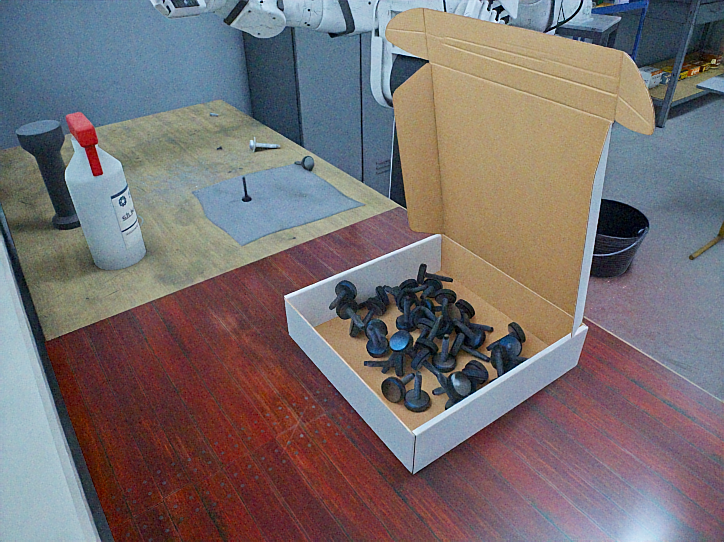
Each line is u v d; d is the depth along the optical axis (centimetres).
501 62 51.3
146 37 206.9
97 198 74.6
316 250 85.0
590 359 64.5
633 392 60.1
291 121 220.8
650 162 317.8
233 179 106.6
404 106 63.2
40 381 34.0
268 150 118.6
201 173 109.3
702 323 198.2
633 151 331.5
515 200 59.8
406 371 63.2
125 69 207.8
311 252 84.5
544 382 60.2
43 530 25.5
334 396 60.4
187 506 49.4
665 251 238.6
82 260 83.7
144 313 72.7
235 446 55.0
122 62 206.0
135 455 54.0
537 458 53.3
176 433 56.3
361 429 56.6
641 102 39.0
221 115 138.1
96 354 66.2
